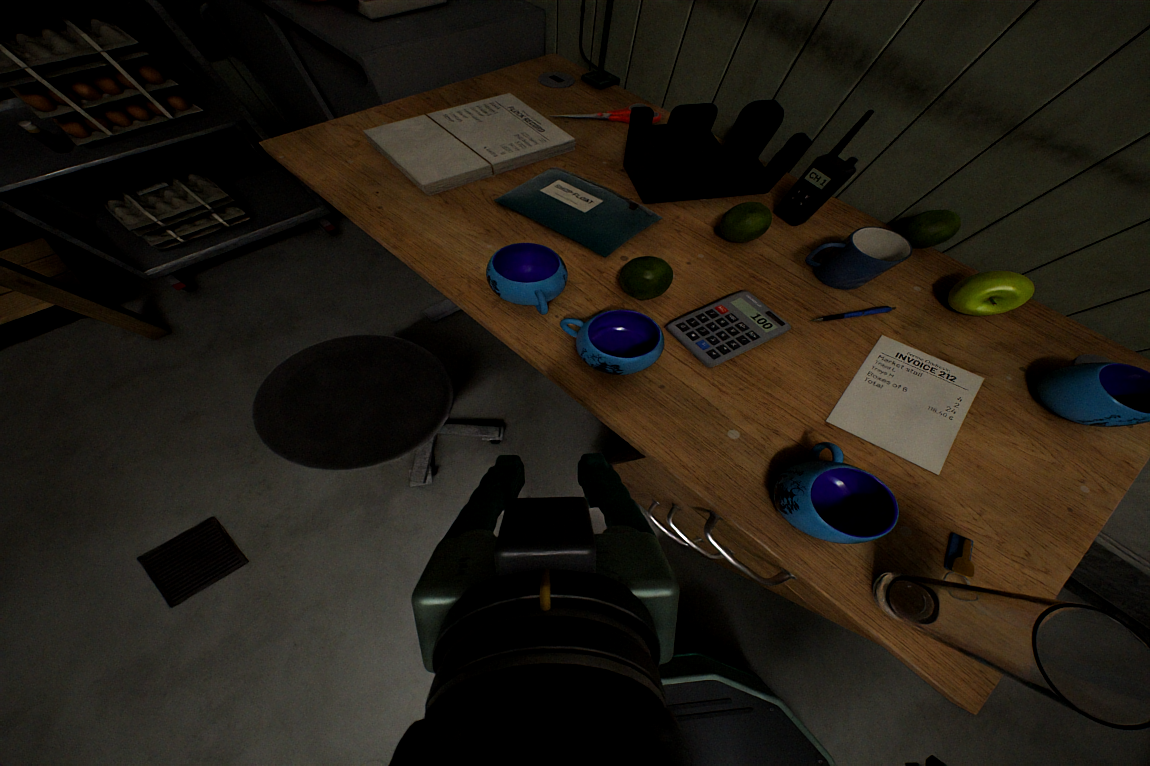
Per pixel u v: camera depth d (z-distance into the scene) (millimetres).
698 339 494
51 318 1252
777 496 398
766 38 557
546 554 113
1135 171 425
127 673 868
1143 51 369
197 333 1256
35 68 787
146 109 937
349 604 948
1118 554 897
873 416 472
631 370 441
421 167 598
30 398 1133
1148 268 474
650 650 114
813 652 954
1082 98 412
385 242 555
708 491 422
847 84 535
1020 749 891
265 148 633
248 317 1292
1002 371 512
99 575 948
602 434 1175
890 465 446
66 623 902
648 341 489
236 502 1037
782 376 491
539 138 645
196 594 941
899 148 549
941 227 543
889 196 602
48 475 1042
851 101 545
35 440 1081
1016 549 412
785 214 606
